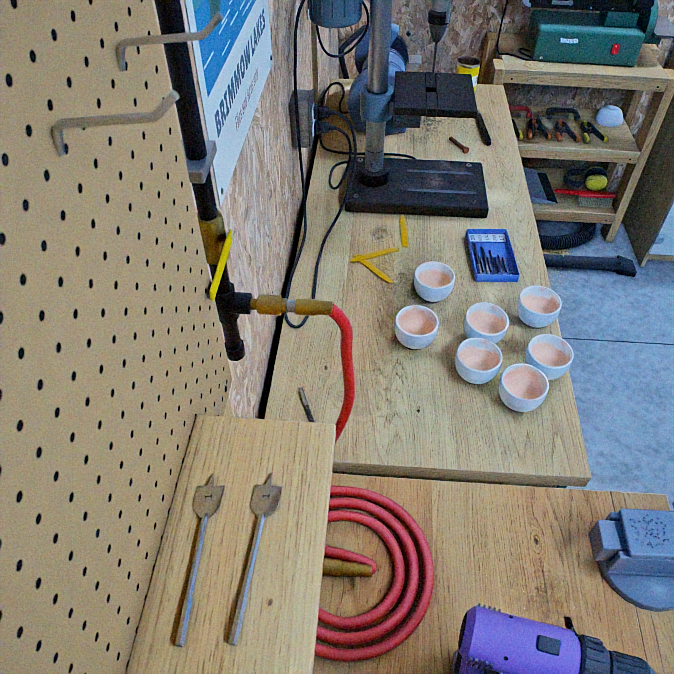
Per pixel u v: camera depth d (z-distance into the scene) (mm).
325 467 559
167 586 486
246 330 1034
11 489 287
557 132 2507
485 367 1197
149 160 439
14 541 291
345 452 1094
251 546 508
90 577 378
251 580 489
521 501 973
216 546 508
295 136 1399
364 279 1399
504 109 1936
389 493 985
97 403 377
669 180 2440
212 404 662
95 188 357
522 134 2538
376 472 1098
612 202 2733
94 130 351
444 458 1084
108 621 409
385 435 1117
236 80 850
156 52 437
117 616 424
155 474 491
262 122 1061
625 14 2171
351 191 1572
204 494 537
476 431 1122
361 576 894
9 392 282
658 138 2555
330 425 590
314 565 497
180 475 554
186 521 523
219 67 759
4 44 259
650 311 2503
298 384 1197
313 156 1890
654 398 2204
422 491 987
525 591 877
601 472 2003
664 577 857
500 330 1248
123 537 430
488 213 1564
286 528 519
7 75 263
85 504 367
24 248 287
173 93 283
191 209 547
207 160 592
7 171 269
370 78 1390
